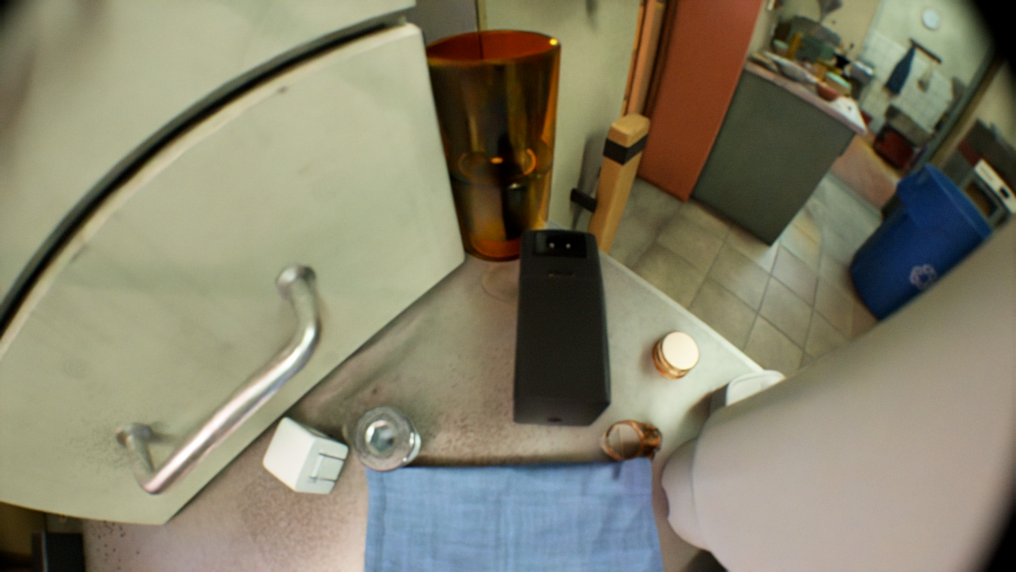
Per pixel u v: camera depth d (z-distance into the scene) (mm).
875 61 1816
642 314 179
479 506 125
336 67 78
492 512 124
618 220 438
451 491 129
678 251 1326
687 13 843
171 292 75
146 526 108
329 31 68
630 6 237
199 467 117
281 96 71
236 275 93
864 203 1513
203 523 117
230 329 101
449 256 186
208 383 103
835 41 896
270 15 54
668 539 111
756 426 68
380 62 87
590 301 138
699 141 1213
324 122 87
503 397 159
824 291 1132
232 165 72
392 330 185
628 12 242
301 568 111
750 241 1337
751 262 1264
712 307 1154
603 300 139
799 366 962
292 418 157
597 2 207
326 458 129
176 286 76
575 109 292
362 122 97
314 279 120
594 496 121
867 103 2300
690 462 103
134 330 68
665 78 1128
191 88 51
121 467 75
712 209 1473
